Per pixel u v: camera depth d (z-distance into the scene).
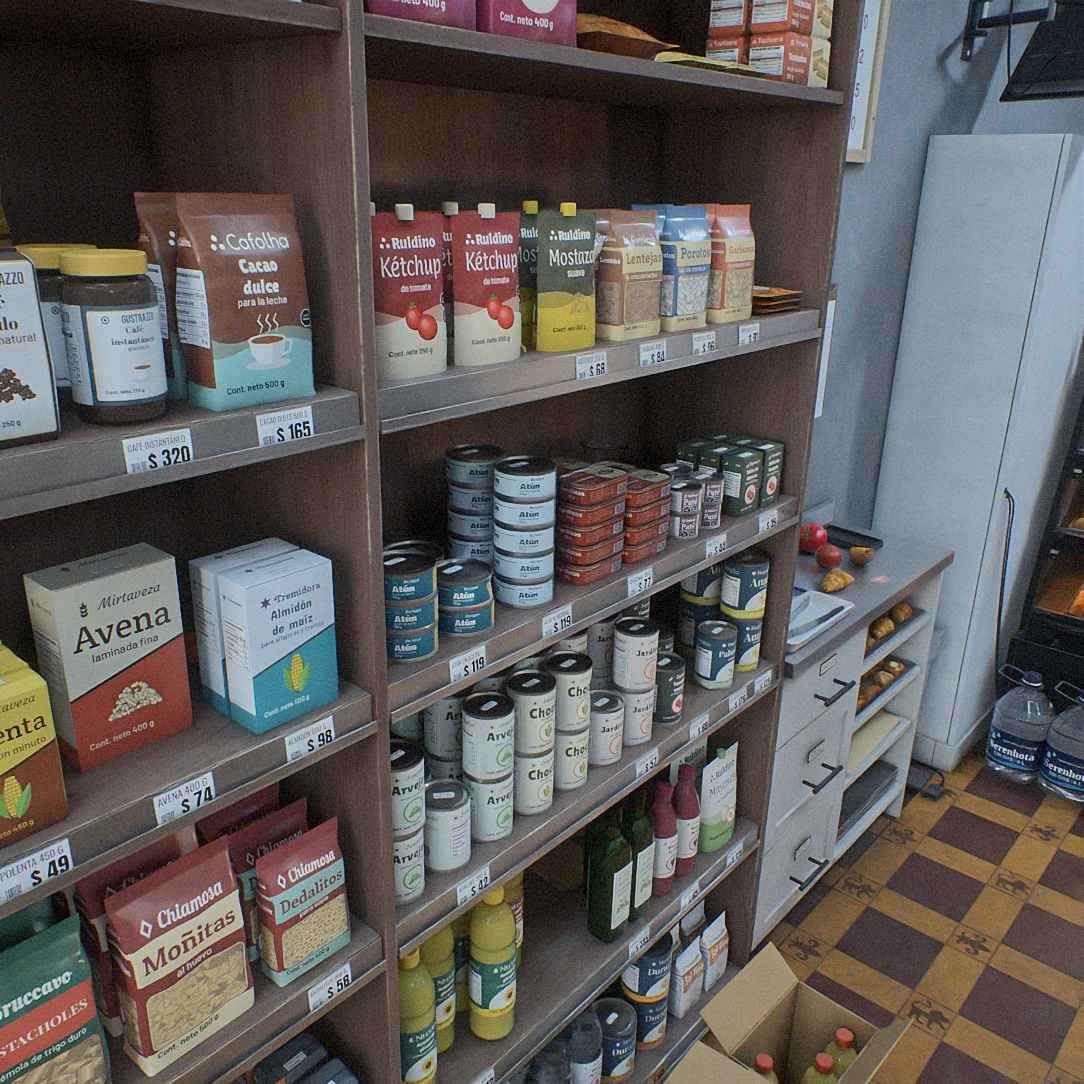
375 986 1.263
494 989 1.495
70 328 0.806
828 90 1.537
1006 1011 2.248
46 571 0.922
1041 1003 2.273
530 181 1.586
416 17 0.949
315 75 0.910
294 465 1.092
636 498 1.449
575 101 1.619
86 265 0.787
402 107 1.363
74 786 0.926
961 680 3.060
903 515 3.050
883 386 2.928
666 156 1.818
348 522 1.051
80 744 0.937
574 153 1.648
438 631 1.247
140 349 0.820
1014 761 3.065
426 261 1.051
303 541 1.118
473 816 1.383
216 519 1.236
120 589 0.929
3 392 0.750
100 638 0.926
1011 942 2.453
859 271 2.612
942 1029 2.197
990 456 2.834
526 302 1.258
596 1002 1.950
